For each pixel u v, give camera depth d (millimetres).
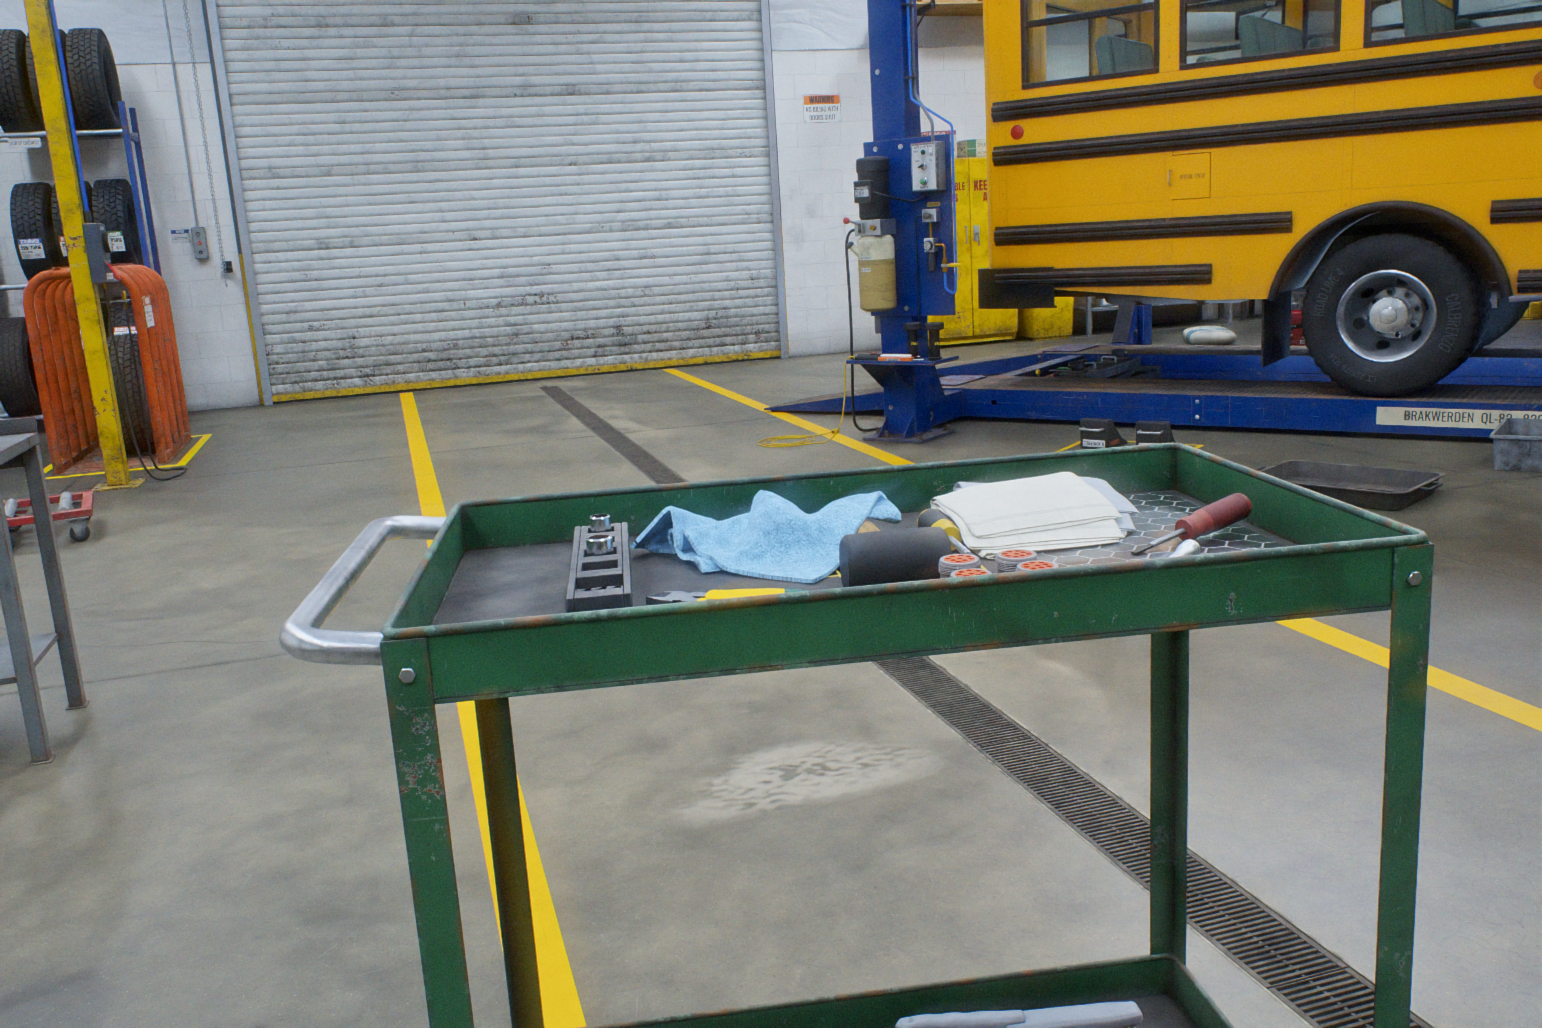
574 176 10684
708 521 1318
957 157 11553
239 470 7199
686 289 11133
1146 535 1251
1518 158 5543
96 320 6704
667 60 10728
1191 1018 1541
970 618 969
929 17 11559
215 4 9645
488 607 1150
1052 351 8942
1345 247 6064
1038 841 2411
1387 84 5777
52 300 7729
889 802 2609
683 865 2401
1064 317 11672
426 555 1131
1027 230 6904
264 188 10007
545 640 931
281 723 3257
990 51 6841
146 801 2834
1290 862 2279
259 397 10335
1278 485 1224
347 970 2118
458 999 977
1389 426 6058
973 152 11336
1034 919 2146
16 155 9532
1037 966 2012
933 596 962
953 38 11659
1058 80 6651
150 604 4475
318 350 10346
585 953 2126
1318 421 6241
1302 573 996
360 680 3548
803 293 11523
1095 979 1576
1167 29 6286
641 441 7360
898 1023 1448
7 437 3266
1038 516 1256
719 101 10923
